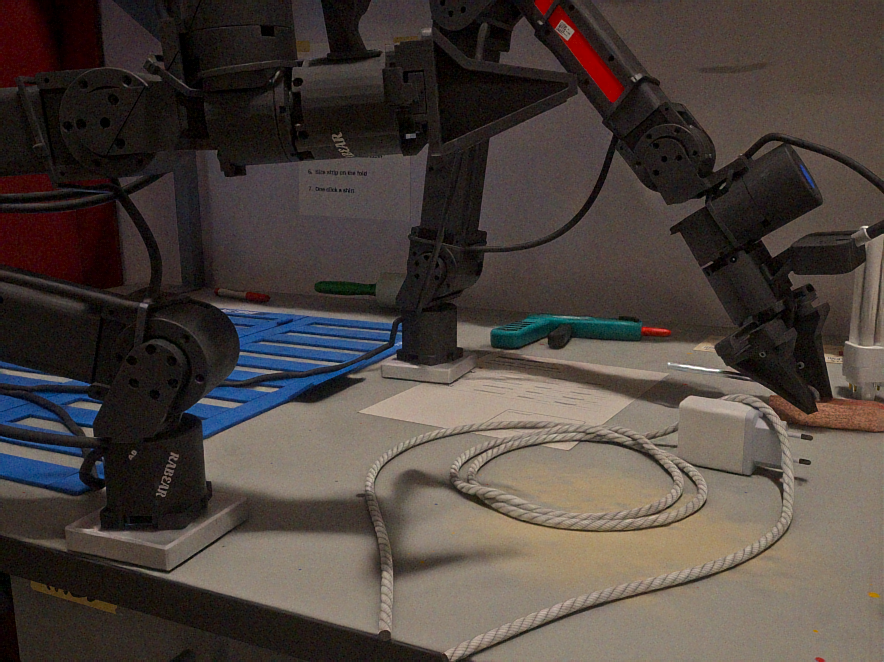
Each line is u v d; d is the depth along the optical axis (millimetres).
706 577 505
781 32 1113
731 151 1167
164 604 514
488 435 752
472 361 970
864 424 752
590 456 700
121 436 514
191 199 1527
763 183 729
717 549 538
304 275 1515
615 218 1253
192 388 514
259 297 1403
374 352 967
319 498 623
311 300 1425
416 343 929
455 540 555
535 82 448
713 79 1159
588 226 1273
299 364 991
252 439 751
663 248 1232
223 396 868
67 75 482
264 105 477
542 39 807
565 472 667
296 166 1478
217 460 702
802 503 606
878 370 824
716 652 431
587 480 649
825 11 1087
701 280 1217
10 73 1549
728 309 775
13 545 567
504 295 1354
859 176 1106
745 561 522
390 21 1349
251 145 488
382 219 1423
